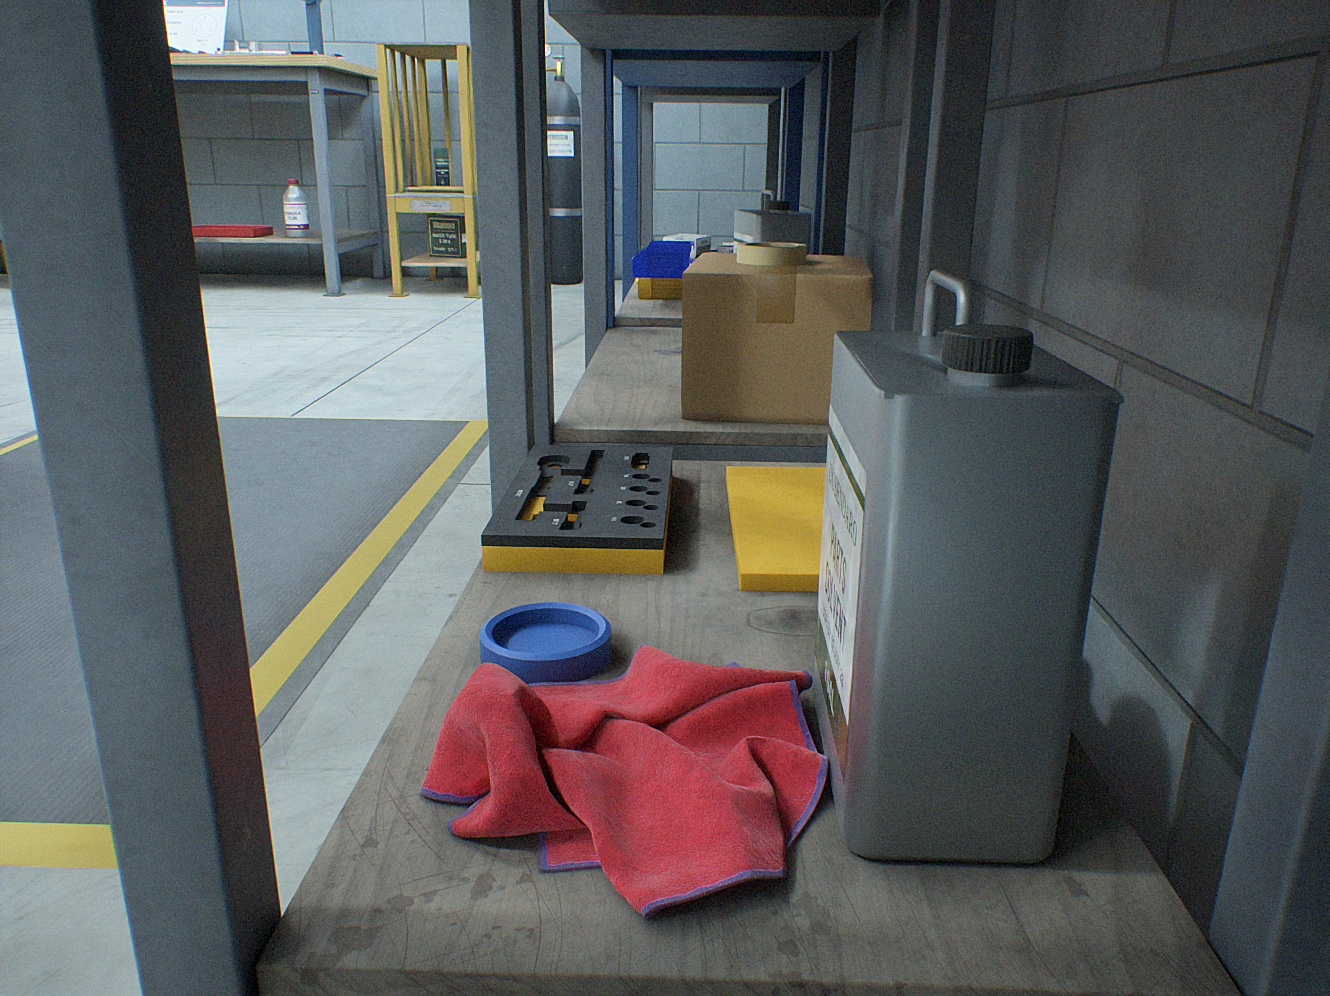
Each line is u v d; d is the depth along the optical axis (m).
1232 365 0.637
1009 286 1.100
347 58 4.598
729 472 1.082
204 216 4.829
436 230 4.396
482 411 2.331
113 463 0.363
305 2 4.311
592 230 2.012
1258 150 0.612
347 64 4.099
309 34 4.349
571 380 2.664
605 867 0.493
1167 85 0.734
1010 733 0.482
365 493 1.729
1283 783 0.407
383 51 3.915
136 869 0.417
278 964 0.440
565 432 1.315
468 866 0.502
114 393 0.355
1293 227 0.574
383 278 4.769
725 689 0.619
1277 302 0.588
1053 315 0.961
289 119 4.685
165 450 0.363
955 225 1.057
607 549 0.851
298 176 4.761
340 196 4.784
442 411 2.327
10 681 1.104
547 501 0.934
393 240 4.133
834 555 0.561
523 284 1.090
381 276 4.779
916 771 0.490
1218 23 0.662
